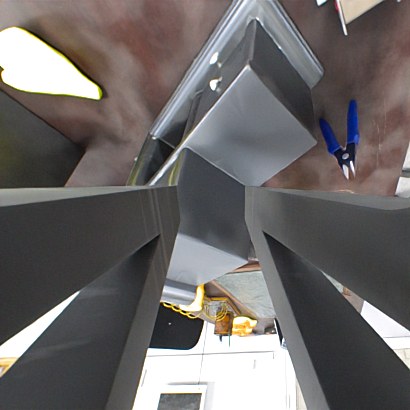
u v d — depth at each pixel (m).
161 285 0.051
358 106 0.315
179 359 2.548
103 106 0.310
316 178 0.423
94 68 0.273
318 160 0.389
